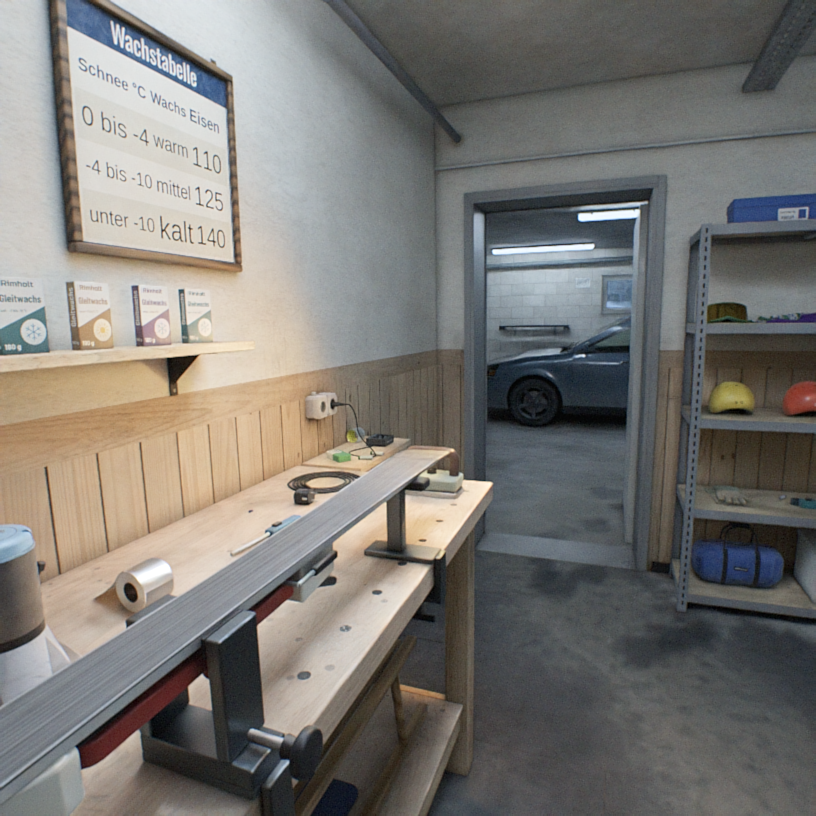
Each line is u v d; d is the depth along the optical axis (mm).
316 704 655
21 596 608
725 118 2502
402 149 2551
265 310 1598
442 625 2457
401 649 1432
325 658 748
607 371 6578
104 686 431
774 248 2514
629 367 3908
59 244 988
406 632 2406
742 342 2621
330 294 1960
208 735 560
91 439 1070
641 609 2549
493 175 2916
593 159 2731
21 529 634
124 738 436
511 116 2838
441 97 2831
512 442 6154
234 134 1396
